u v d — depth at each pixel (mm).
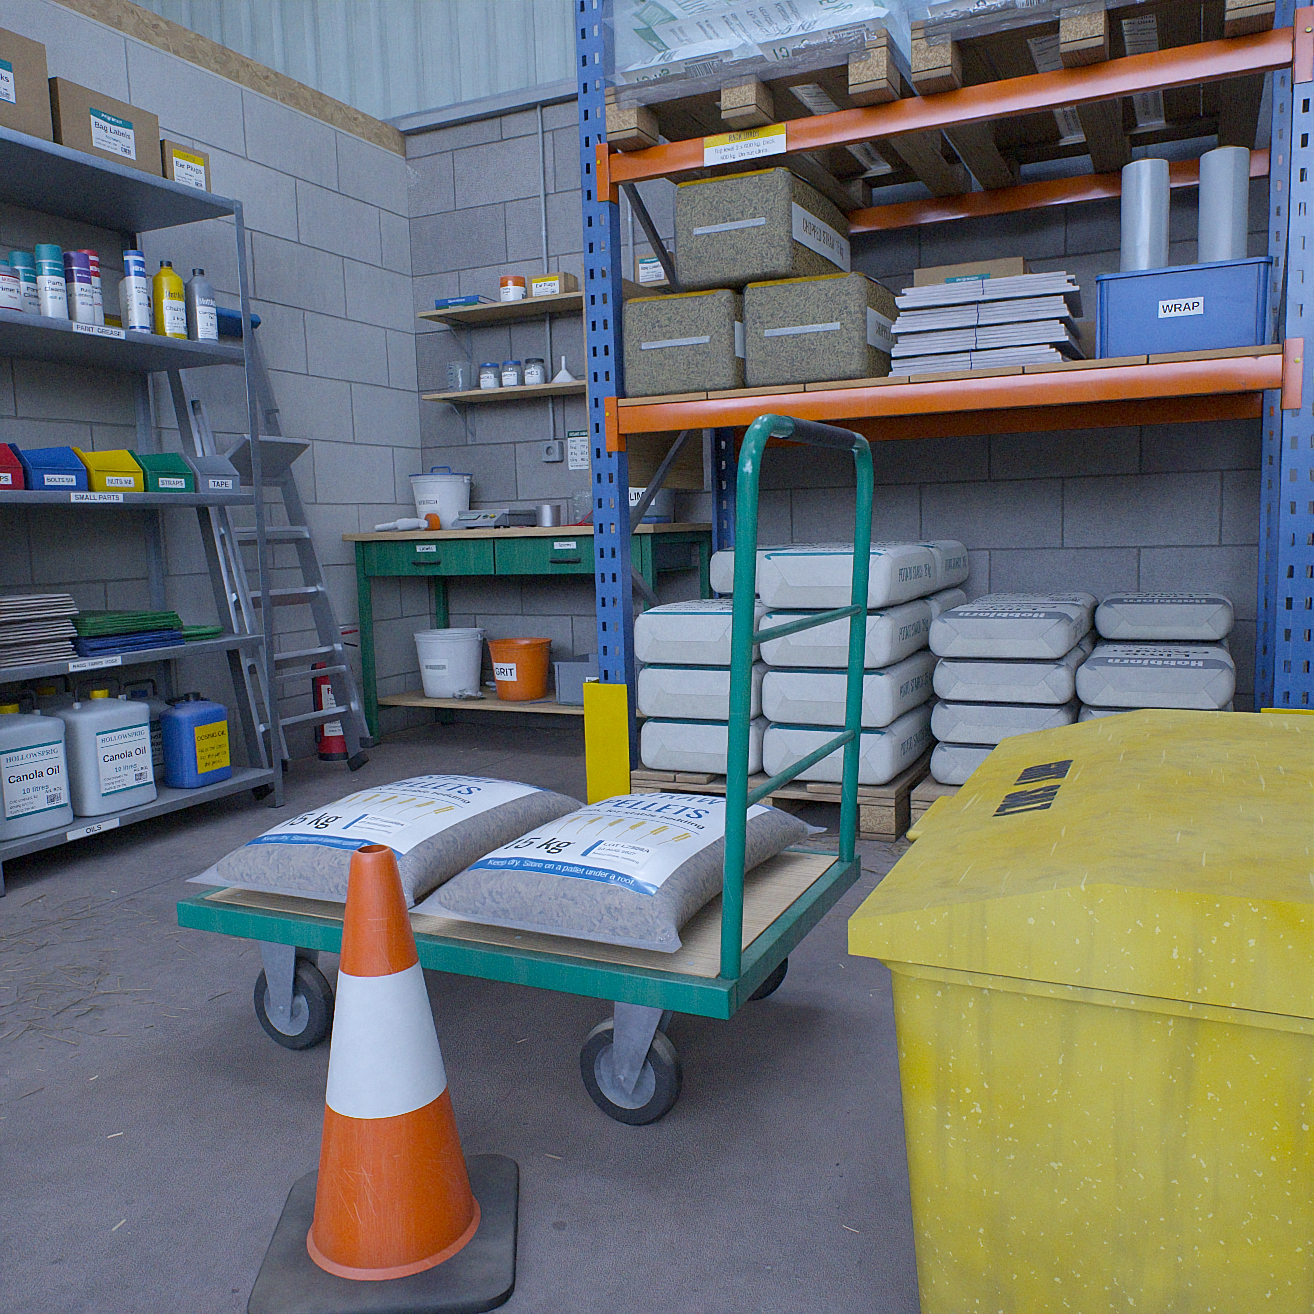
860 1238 1385
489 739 4770
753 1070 1817
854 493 4294
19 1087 1834
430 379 5053
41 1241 1427
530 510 4525
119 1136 1674
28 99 2895
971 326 3015
